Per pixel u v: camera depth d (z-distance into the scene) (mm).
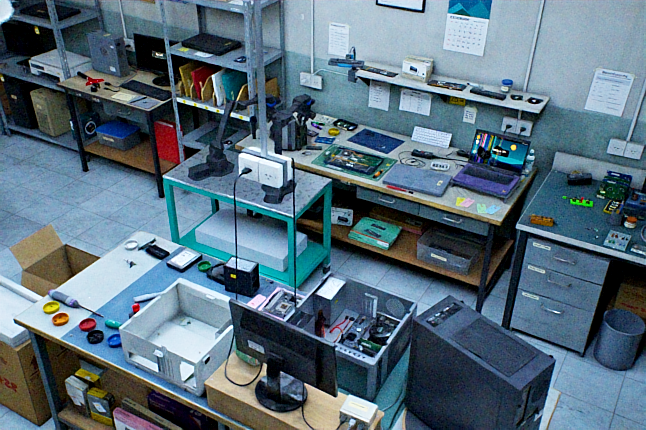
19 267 4730
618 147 4010
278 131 3985
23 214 5265
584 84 3966
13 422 3659
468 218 3967
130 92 5270
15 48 5987
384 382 2813
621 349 3876
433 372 2444
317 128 4789
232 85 4842
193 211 5307
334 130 4754
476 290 4528
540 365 2243
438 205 3986
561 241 3734
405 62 4289
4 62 6031
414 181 4139
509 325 4217
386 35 4431
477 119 4389
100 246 4927
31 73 5848
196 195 5502
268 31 4881
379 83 4620
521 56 4065
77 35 5900
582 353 4027
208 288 3305
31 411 3586
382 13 4374
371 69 4436
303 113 4292
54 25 5292
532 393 2248
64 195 5492
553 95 4080
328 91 4862
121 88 5329
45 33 6091
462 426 2435
